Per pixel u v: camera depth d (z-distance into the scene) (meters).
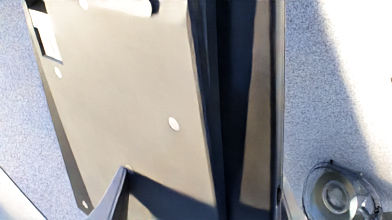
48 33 0.169
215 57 0.130
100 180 0.208
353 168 0.492
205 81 0.129
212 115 0.137
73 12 0.148
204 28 0.123
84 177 0.219
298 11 0.388
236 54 0.126
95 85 0.164
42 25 0.167
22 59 0.422
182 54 0.124
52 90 0.191
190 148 0.146
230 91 0.134
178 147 0.150
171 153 0.155
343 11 0.369
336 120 0.455
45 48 0.177
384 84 0.401
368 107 0.427
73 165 0.228
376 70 0.395
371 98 0.418
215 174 0.148
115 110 0.164
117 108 0.162
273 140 0.133
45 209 0.426
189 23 0.117
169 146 0.153
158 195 0.178
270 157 0.136
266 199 0.146
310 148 0.497
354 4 0.361
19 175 0.405
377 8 0.354
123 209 0.179
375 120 0.434
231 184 0.154
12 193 0.417
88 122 0.183
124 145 0.174
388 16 0.354
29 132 0.421
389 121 0.427
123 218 0.179
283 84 0.129
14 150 0.404
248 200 0.152
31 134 0.423
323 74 0.423
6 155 0.396
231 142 0.144
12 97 0.408
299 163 0.521
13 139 0.404
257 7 0.115
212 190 0.151
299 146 0.502
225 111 0.140
